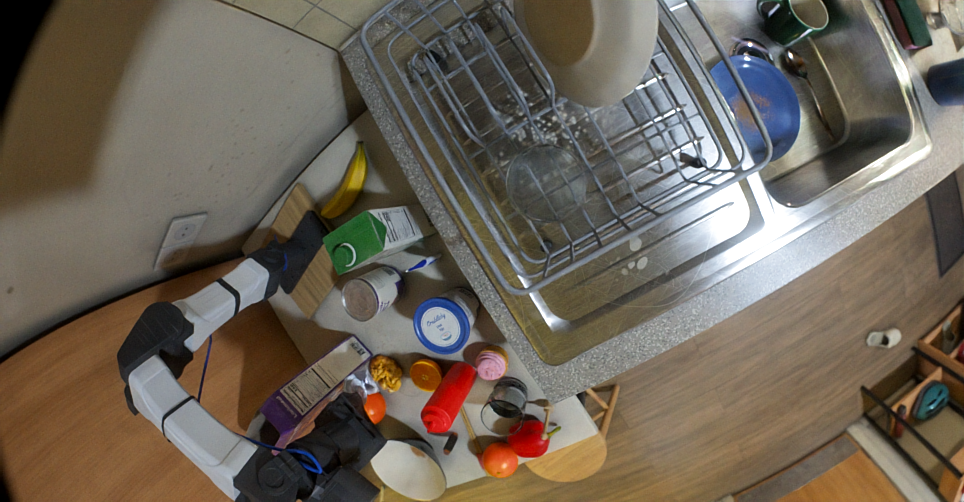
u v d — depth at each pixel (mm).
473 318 564
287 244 536
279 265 479
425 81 363
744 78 463
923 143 337
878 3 276
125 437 220
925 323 1364
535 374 469
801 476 1530
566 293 435
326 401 538
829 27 373
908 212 1198
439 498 1788
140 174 206
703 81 348
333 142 537
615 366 462
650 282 429
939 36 268
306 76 350
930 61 291
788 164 508
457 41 343
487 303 441
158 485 247
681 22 447
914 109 323
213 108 253
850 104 443
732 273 414
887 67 319
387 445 675
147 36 90
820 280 1326
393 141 382
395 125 376
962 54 266
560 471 1105
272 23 221
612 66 243
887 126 384
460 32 340
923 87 309
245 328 587
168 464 286
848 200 376
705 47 458
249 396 530
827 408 1527
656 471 1654
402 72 353
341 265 397
